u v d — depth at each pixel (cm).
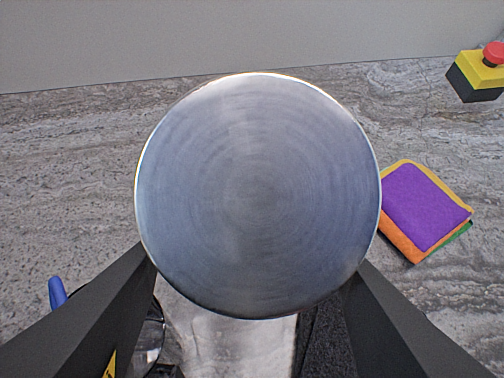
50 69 48.7
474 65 55.1
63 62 48.3
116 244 40.8
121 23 45.4
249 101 8.1
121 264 9.3
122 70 51.8
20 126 47.9
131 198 43.9
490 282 42.5
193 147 8.2
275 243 8.4
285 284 8.4
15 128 47.6
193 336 36.6
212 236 8.3
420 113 56.0
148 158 8.1
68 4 41.8
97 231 41.4
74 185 44.1
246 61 55.4
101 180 44.8
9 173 44.1
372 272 9.8
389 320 8.2
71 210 42.4
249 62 55.7
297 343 35.9
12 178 43.8
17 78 48.7
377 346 8.7
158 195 8.2
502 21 59.9
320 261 8.4
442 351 7.3
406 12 53.8
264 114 8.2
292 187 8.3
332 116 8.2
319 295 8.5
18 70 47.7
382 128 53.6
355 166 8.3
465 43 62.3
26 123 48.2
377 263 42.5
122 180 45.1
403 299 8.8
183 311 37.7
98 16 43.9
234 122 8.2
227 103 8.1
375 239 44.1
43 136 47.4
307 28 52.6
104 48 48.0
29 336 6.9
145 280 10.0
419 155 51.6
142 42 48.6
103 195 43.8
